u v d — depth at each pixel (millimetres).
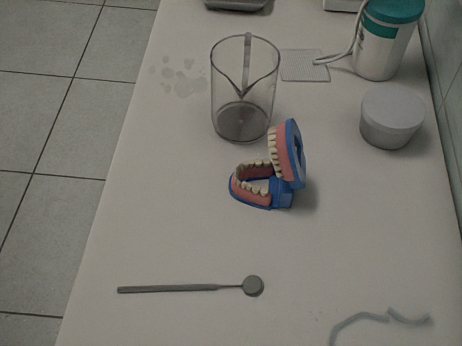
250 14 927
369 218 666
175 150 727
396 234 653
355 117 777
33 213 1586
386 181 704
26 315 1389
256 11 933
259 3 905
